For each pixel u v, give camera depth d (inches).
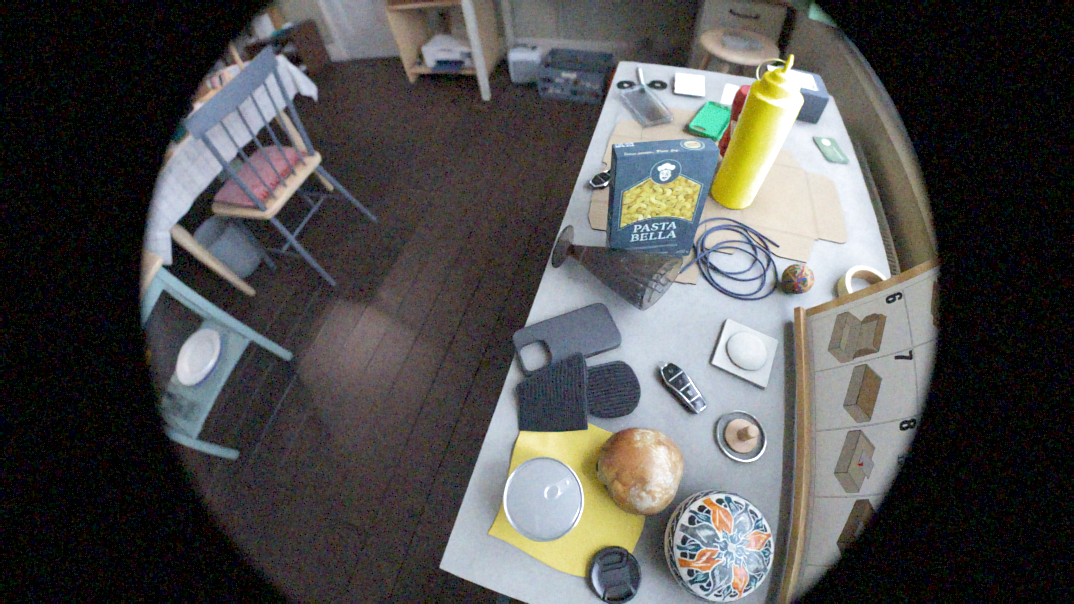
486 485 16.84
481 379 50.59
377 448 46.52
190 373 42.91
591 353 19.46
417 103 91.91
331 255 65.67
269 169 51.24
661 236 21.08
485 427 47.05
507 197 69.46
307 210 73.36
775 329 19.69
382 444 46.77
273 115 54.19
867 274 20.30
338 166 80.49
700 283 21.71
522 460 17.28
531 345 20.51
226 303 62.09
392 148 81.85
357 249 65.79
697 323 20.35
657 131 29.70
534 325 20.62
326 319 58.15
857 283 20.69
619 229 20.52
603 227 24.54
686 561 12.52
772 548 12.46
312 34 104.55
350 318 57.83
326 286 61.84
